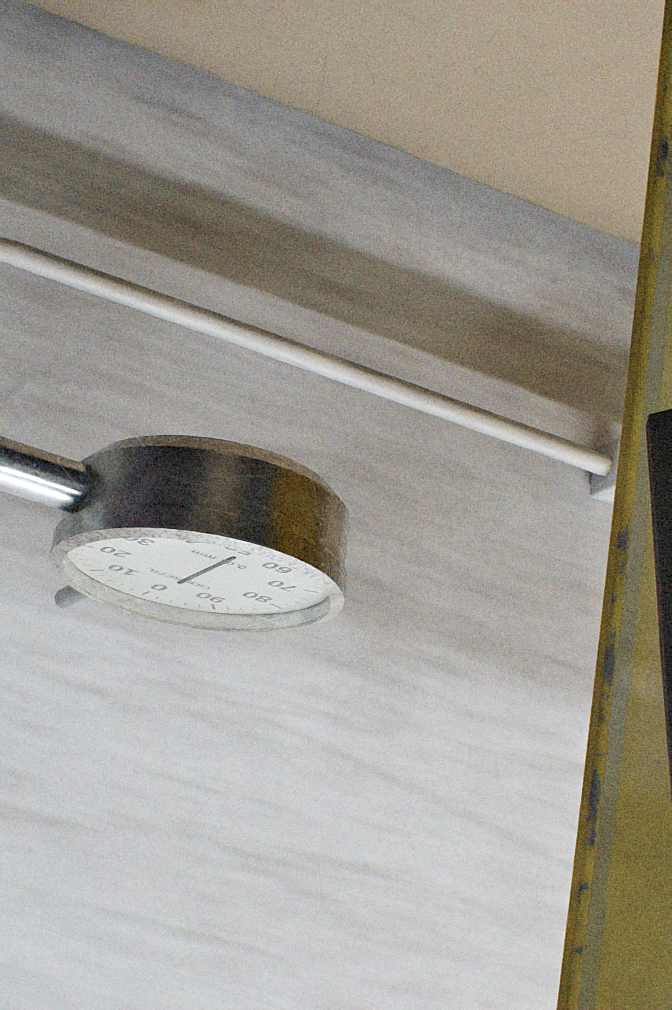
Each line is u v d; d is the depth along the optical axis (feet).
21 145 2.255
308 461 2.320
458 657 2.348
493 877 2.316
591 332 2.498
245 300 2.326
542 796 2.358
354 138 2.419
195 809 2.195
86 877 2.136
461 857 2.305
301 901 2.222
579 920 1.556
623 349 2.511
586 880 1.564
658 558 0.335
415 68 2.249
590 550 2.442
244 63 2.278
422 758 2.308
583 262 2.512
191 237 2.314
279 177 2.371
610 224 2.454
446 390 2.405
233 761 2.221
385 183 2.424
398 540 2.346
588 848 1.569
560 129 2.309
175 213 2.312
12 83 2.264
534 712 2.374
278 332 2.335
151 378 2.265
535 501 2.425
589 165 2.360
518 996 2.301
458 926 2.288
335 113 2.336
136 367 2.260
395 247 2.414
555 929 2.334
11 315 2.215
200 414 2.280
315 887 2.231
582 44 2.178
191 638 2.228
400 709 2.309
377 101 2.308
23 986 2.089
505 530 2.402
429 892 2.282
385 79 2.272
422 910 2.275
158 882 2.164
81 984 2.113
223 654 2.239
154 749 2.189
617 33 2.155
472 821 2.318
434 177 2.452
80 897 2.129
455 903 2.292
